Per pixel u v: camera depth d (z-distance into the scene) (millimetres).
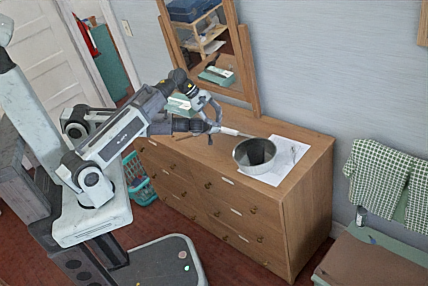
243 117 1882
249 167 1480
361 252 1516
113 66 3978
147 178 2559
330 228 2050
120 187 1266
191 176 1893
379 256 1481
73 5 6325
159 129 1454
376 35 1186
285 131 1713
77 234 1171
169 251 2012
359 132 1505
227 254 2214
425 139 1293
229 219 1893
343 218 1957
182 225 2480
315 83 1512
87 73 3420
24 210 1161
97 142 1167
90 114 1414
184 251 1987
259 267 2093
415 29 1078
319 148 1567
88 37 3388
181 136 1872
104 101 3653
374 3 1121
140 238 2469
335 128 1590
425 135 1283
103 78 3938
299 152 1575
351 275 1455
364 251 1519
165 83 1271
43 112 1183
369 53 1247
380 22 1147
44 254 2539
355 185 1517
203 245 2308
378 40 1192
